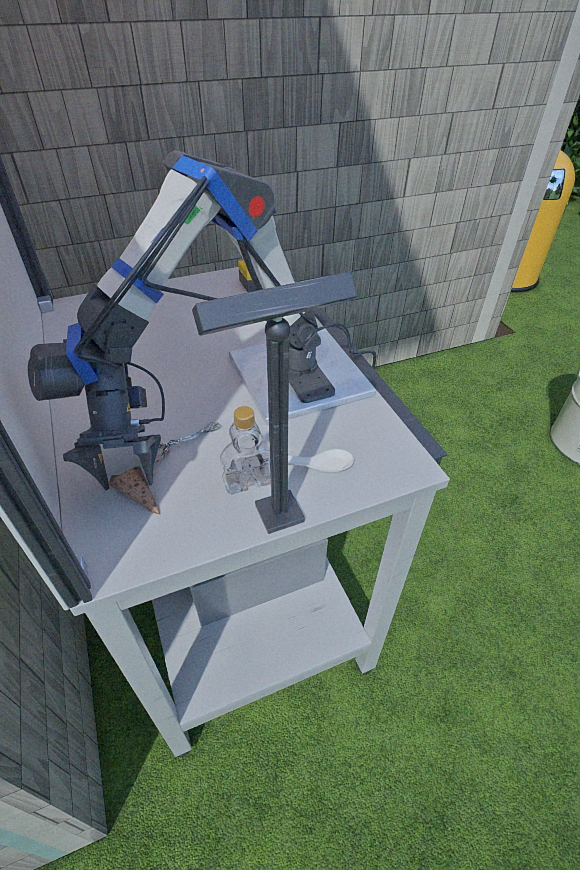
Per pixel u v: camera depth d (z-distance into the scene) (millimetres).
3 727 771
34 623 1051
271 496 734
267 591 1283
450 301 2357
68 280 1630
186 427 893
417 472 823
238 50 1390
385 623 1193
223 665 1204
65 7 1201
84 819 1023
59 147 1382
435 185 1912
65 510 759
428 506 872
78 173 1441
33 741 872
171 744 1174
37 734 899
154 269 640
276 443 634
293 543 776
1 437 448
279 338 520
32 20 1194
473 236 2149
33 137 1345
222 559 709
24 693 892
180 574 693
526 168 2019
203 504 770
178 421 904
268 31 1387
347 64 1518
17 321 846
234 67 1413
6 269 879
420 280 2201
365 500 780
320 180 1728
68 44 1247
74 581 612
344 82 1548
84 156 1419
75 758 1074
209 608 1224
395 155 1770
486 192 2023
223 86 1434
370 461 839
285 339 527
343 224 1874
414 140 1760
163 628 1267
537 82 1790
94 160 1434
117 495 781
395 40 1523
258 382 962
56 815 919
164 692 985
